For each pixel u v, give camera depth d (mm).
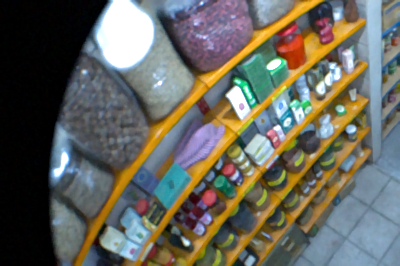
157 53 705
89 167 634
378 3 1626
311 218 2730
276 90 1383
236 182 1541
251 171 1591
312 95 1854
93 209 687
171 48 763
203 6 738
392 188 3194
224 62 989
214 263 1637
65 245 569
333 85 1890
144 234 1024
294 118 1704
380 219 3054
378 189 3187
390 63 2626
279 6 1041
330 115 2269
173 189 1107
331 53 2043
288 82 1415
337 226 3017
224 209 1506
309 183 2326
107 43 158
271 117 1691
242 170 1540
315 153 2127
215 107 1350
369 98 2364
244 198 1727
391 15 1978
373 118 2621
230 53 971
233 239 1764
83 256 680
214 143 1230
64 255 571
